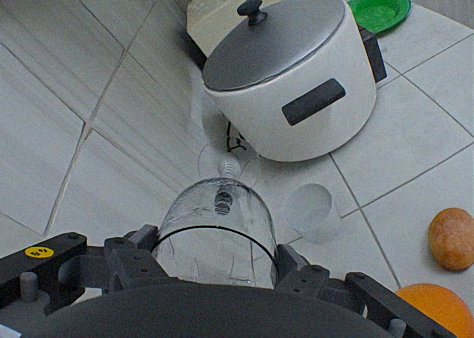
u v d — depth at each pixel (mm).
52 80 217
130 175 261
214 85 389
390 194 347
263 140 423
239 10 365
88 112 246
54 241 90
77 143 215
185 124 453
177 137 401
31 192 154
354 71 346
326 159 445
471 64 371
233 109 388
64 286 93
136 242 114
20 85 180
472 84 352
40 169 169
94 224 191
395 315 72
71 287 94
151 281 63
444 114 359
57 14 263
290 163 485
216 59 413
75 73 252
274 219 434
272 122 376
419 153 353
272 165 506
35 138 176
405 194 334
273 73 323
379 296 86
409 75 440
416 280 267
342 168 417
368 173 386
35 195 156
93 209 198
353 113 377
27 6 219
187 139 430
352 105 369
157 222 262
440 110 367
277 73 322
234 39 395
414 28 499
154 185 289
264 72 330
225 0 615
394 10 567
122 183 244
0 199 132
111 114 280
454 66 391
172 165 347
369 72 383
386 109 430
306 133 383
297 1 371
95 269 98
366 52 396
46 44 227
